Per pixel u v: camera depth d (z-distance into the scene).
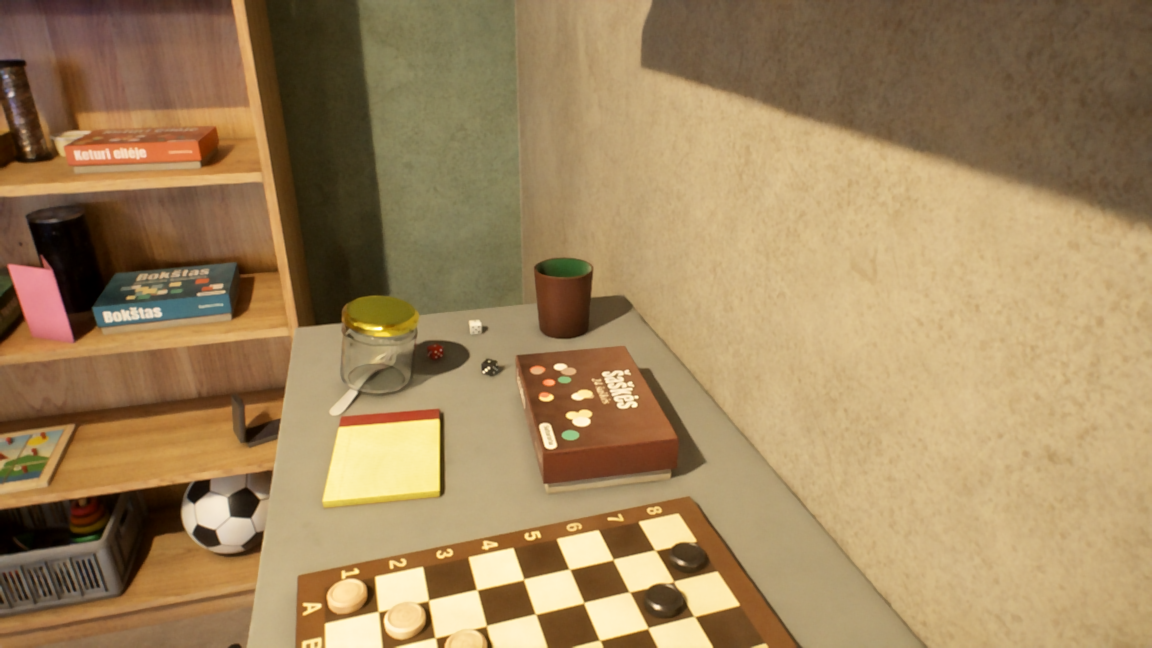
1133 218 0.368
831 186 0.608
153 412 1.779
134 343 1.420
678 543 0.612
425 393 0.876
